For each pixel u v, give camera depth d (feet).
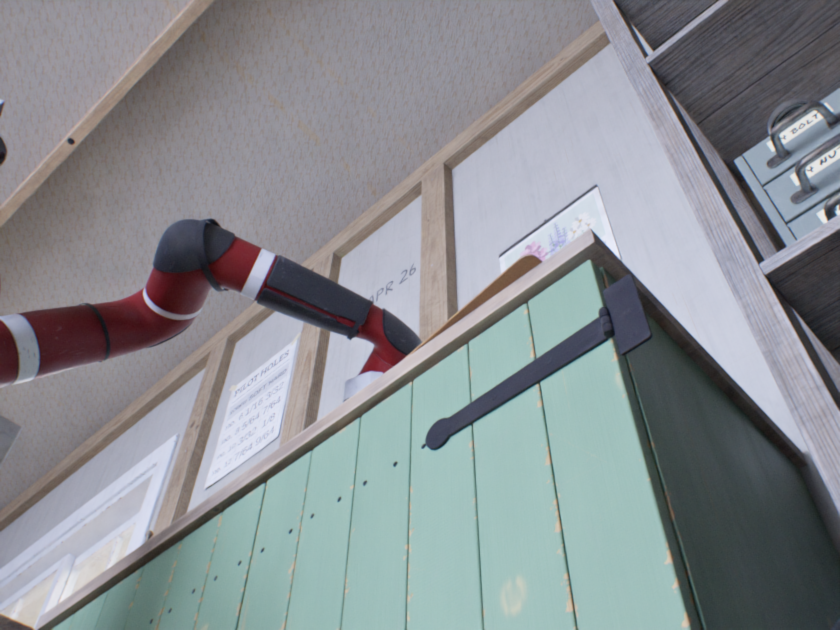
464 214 7.152
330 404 6.695
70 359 4.260
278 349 8.197
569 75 7.408
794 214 3.126
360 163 8.207
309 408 6.695
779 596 2.226
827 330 2.987
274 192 8.377
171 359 9.674
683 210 5.044
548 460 2.261
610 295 2.501
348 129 7.984
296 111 7.858
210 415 8.229
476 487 2.416
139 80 7.332
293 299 4.628
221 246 4.506
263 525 3.127
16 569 9.528
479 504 2.345
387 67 7.622
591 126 6.535
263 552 3.005
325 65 7.595
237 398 8.136
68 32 7.348
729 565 2.052
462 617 2.120
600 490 2.061
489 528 2.255
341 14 7.319
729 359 4.053
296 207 8.489
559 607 1.926
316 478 3.069
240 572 3.030
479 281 6.247
